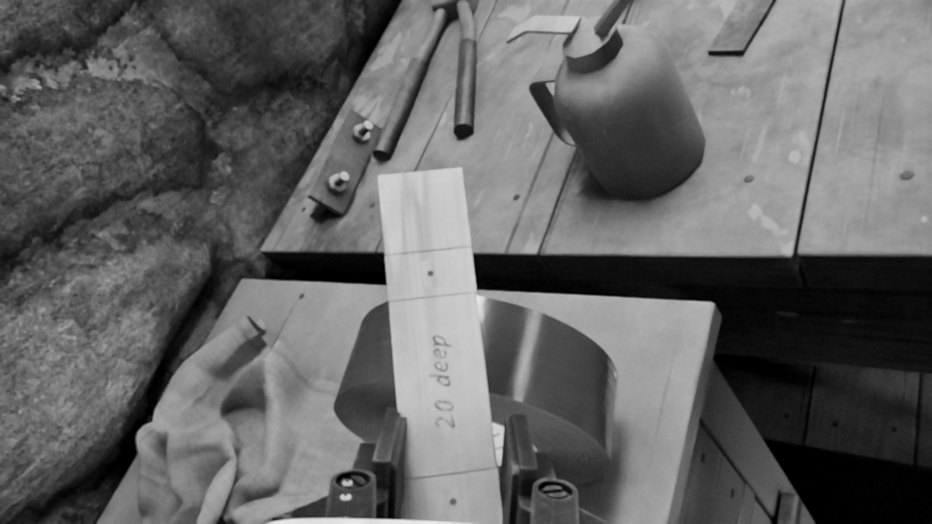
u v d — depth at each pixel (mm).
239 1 749
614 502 392
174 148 700
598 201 530
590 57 437
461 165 651
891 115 440
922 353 527
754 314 564
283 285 694
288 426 545
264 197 775
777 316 554
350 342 591
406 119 744
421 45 785
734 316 578
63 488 632
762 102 501
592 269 523
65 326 617
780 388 1088
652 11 629
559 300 495
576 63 445
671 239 474
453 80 745
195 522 554
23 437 594
